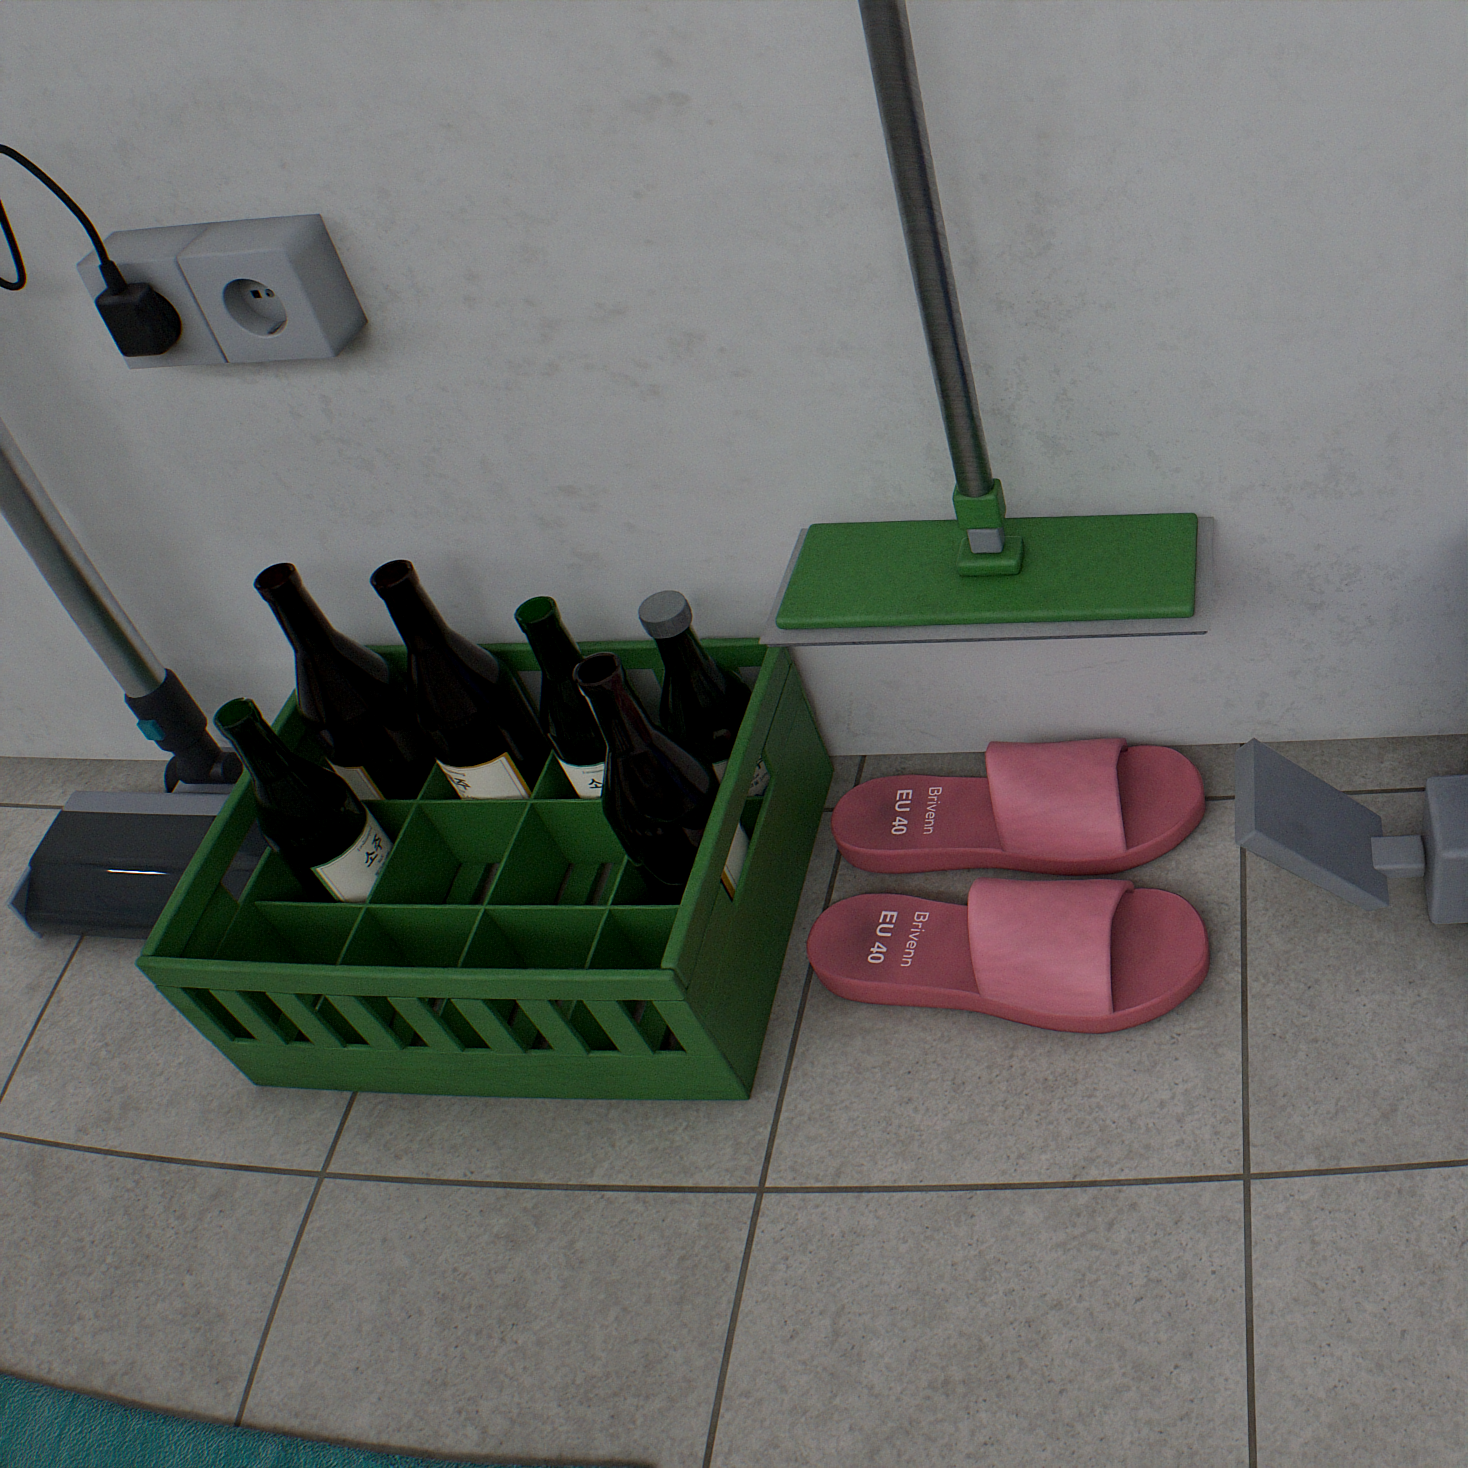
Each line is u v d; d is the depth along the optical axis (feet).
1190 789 3.276
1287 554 3.099
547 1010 2.411
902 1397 2.262
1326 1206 2.591
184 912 2.389
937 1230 2.507
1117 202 2.491
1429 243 2.608
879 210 2.452
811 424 2.746
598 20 2.162
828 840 3.208
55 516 2.498
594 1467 2.078
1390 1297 2.458
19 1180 2.293
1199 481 2.938
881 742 3.395
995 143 2.391
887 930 2.924
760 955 2.804
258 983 2.309
